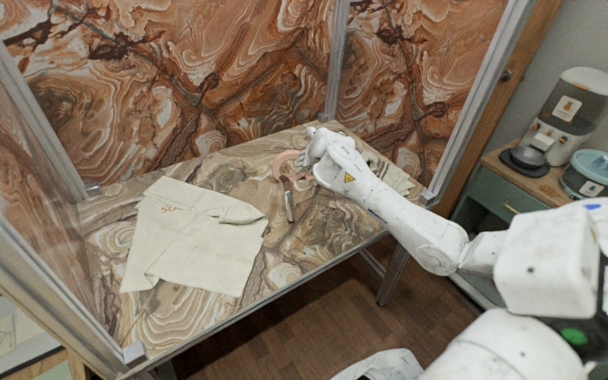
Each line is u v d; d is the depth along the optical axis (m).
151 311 0.791
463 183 1.751
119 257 0.902
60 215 0.804
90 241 0.938
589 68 1.198
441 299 1.703
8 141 0.652
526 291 0.297
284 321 1.581
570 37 1.278
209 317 0.785
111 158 1.066
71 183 1.007
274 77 1.230
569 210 0.337
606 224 0.437
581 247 0.291
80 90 0.901
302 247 0.953
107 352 0.610
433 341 1.538
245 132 1.310
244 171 1.201
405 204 0.695
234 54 1.087
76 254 0.804
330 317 1.606
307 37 1.205
